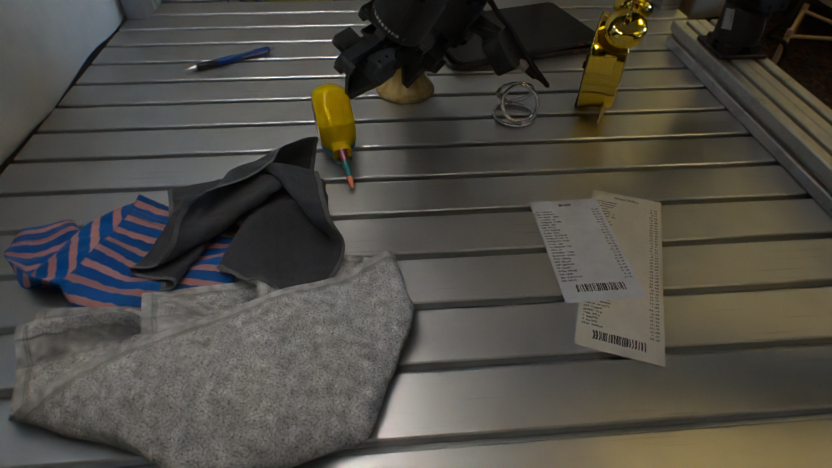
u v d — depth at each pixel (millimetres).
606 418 391
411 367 427
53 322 414
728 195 583
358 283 456
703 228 543
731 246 524
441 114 698
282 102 715
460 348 434
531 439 391
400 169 609
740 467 366
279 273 485
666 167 625
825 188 568
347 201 567
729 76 708
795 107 645
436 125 678
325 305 429
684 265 505
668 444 377
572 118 695
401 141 651
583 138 662
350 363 392
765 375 419
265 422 348
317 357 389
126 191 584
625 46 601
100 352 421
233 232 523
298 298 427
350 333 411
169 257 477
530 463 366
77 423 356
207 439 335
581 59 821
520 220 548
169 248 472
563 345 437
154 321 408
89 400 355
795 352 435
